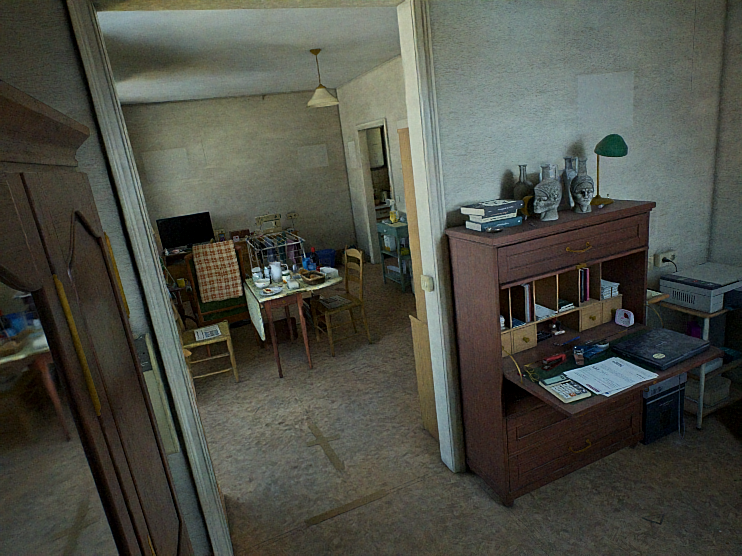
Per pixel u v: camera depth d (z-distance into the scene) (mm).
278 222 7155
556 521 2213
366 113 6544
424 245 2349
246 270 6958
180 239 6768
